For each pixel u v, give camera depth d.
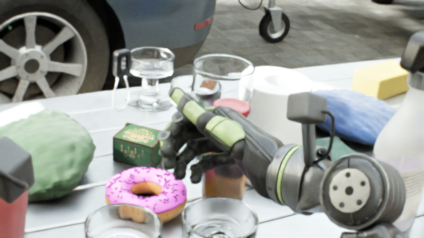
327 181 0.511
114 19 2.425
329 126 0.962
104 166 0.853
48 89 2.295
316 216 0.781
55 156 0.776
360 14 4.459
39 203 0.758
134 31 2.316
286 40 3.715
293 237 0.737
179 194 0.747
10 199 0.307
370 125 0.946
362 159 0.498
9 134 0.854
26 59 2.197
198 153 0.664
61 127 0.839
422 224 0.776
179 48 2.469
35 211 0.741
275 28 3.571
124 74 0.982
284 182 0.539
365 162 0.495
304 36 3.821
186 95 0.622
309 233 0.746
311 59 3.442
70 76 2.351
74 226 0.722
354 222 0.491
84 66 2.300
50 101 1.030
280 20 3.561
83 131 0.845
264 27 3.553
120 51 0.963
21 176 0.305
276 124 0.906
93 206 0.764
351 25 4.159
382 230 0.482
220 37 3.661
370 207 0.483
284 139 0.919
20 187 0.293
